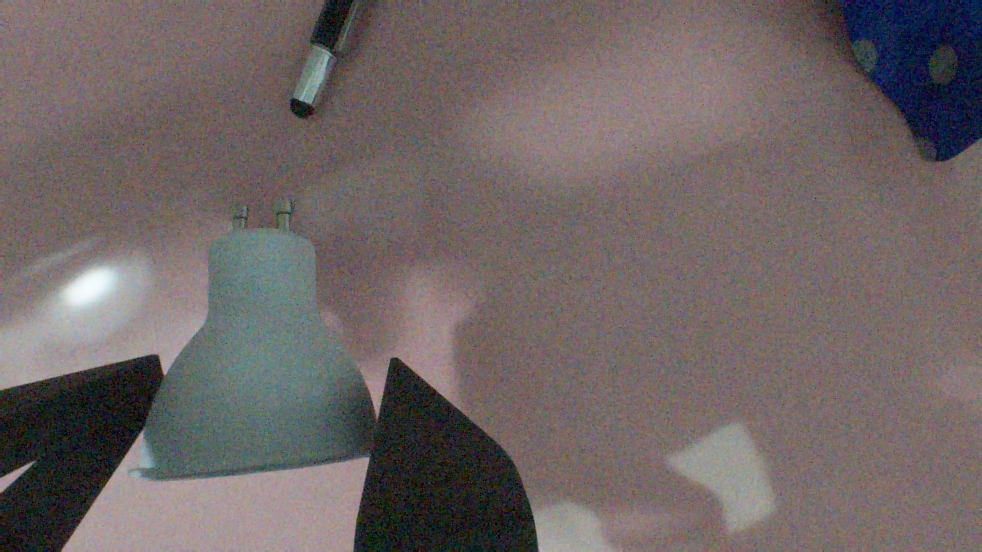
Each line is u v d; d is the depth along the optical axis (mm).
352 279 230
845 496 233
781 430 233
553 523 232
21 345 229
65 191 229
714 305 232
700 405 232
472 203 231
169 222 229
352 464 231
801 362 233
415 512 73
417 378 126
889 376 233
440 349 231
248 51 229
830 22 232
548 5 230
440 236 231
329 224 230
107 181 229
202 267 229
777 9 232
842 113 232
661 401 232
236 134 229
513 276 231
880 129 232
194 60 229
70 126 228
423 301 231
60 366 229
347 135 230
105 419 126
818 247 232
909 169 233
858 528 233
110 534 230
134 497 230
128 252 229
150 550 230
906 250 233
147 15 229
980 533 234
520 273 231
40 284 229
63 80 228
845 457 233
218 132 229
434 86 230
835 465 233
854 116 232
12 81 228
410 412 107
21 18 228
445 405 110
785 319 232
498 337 231
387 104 230
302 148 230
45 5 228
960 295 233
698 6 231
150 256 229
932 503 234
